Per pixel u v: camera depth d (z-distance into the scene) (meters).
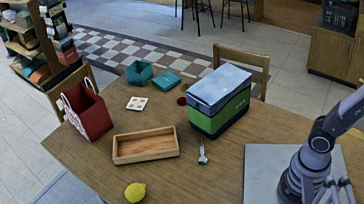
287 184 0.958
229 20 3.977
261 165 1.140
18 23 2.764
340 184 0.575
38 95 3.067
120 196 1.113
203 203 1.054
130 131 1.403
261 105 1.444
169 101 1.549
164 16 4.316
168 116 1.459
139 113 1.500
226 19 4.012
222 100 1.194
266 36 3.520
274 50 3.240
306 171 0.840
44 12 2.346
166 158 1.250
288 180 0.954
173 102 1.539
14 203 1.914
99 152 1.313
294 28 3.653
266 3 4.425
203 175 1.158
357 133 1.520
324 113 2.349
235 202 1.038
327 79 2.721
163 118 1.451
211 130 1.249
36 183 2.079
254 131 1.313
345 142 1.171
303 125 1.298
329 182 0.558
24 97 3.079
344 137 1.195
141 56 3.427
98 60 3.489
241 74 1.281
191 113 1.294
